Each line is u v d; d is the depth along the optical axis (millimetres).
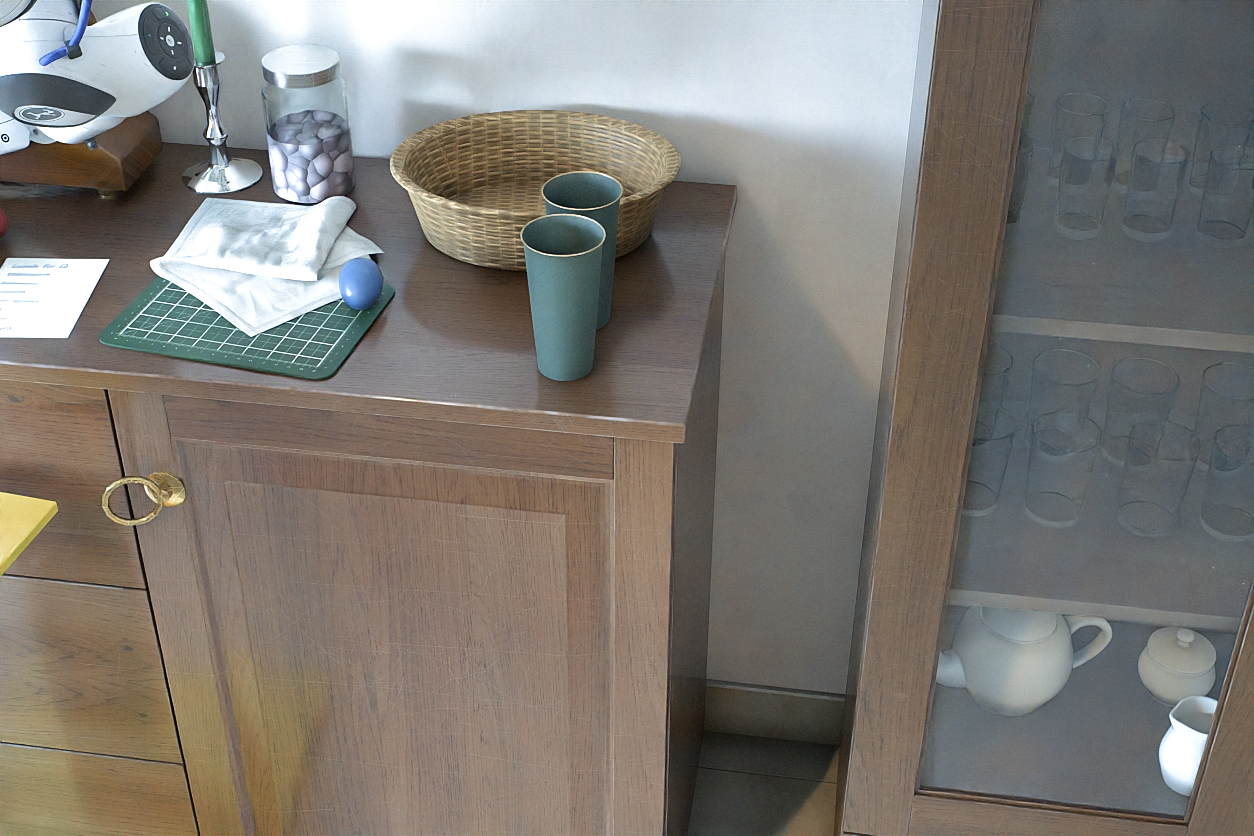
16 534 1507
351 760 1812
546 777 1780
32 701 1834
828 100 1798
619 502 1550
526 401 1502
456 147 1797
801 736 2332
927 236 1410
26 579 1727
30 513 1533
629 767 1750
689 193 1835
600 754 1757
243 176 1845
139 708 1814
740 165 1858
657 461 1516
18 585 1733
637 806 1783
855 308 1940
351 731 1785
